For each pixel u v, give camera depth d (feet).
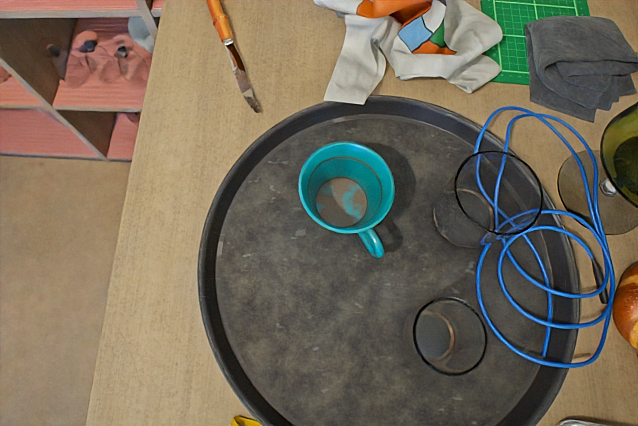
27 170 5.031
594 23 1.619
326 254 1.474
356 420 1.269
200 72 1.819
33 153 4.966
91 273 4.498
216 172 1.638
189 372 1.372
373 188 1.460
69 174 4.968
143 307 1.464
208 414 1.319
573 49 1.570
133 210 1.605
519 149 1.576
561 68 1.566
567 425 1.181
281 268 1.467
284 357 1.356
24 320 4.353
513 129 1.608
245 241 1.514
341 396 1.298
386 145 1.611
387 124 1.644
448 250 1.444
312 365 1.340
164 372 1.378
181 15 1.946
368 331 1.366
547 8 1.799
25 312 4.385
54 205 4.831
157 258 1.528
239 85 1.779
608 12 1.779
